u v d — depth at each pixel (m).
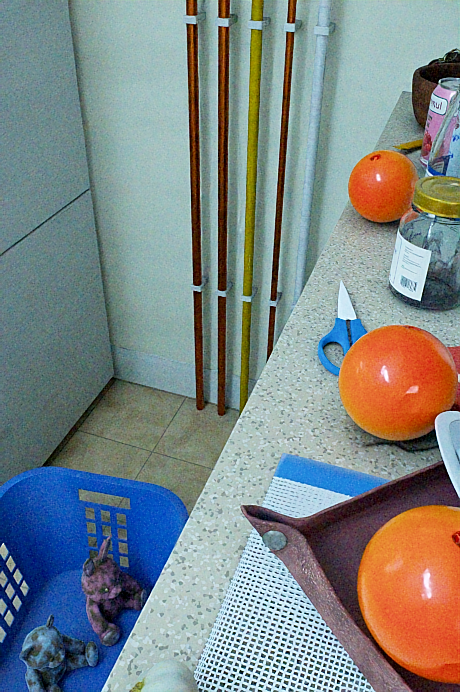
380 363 0.401
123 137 1.420
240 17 1.185
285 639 0.327
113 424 1.734
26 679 1.111
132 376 1.863
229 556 0.367
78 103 1.363
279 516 0.352
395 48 1.124
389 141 0.937
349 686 0.308
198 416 1.764
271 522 0.346
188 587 0.350
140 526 1.264
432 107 0.793
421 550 0.273
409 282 0.564
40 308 1.401
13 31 1.117
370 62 1.153
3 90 1.128
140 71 1.315
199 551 0.369
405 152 0.901
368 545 0.303
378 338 0.413
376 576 0.282
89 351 1.666
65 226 1.424
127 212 1.536
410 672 0.306
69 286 1.498
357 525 0.376
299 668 0.315
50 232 1.373
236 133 1.323
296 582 0.353
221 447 1.671
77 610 1.291
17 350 1.352
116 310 1.739
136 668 0.314
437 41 1.094
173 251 1.557
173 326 1.701
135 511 1.247
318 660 0.317
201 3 1.194
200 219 1.430
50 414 1.544
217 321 1.638
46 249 1.372
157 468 1.609
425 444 0.441
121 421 1.743
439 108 0.782
